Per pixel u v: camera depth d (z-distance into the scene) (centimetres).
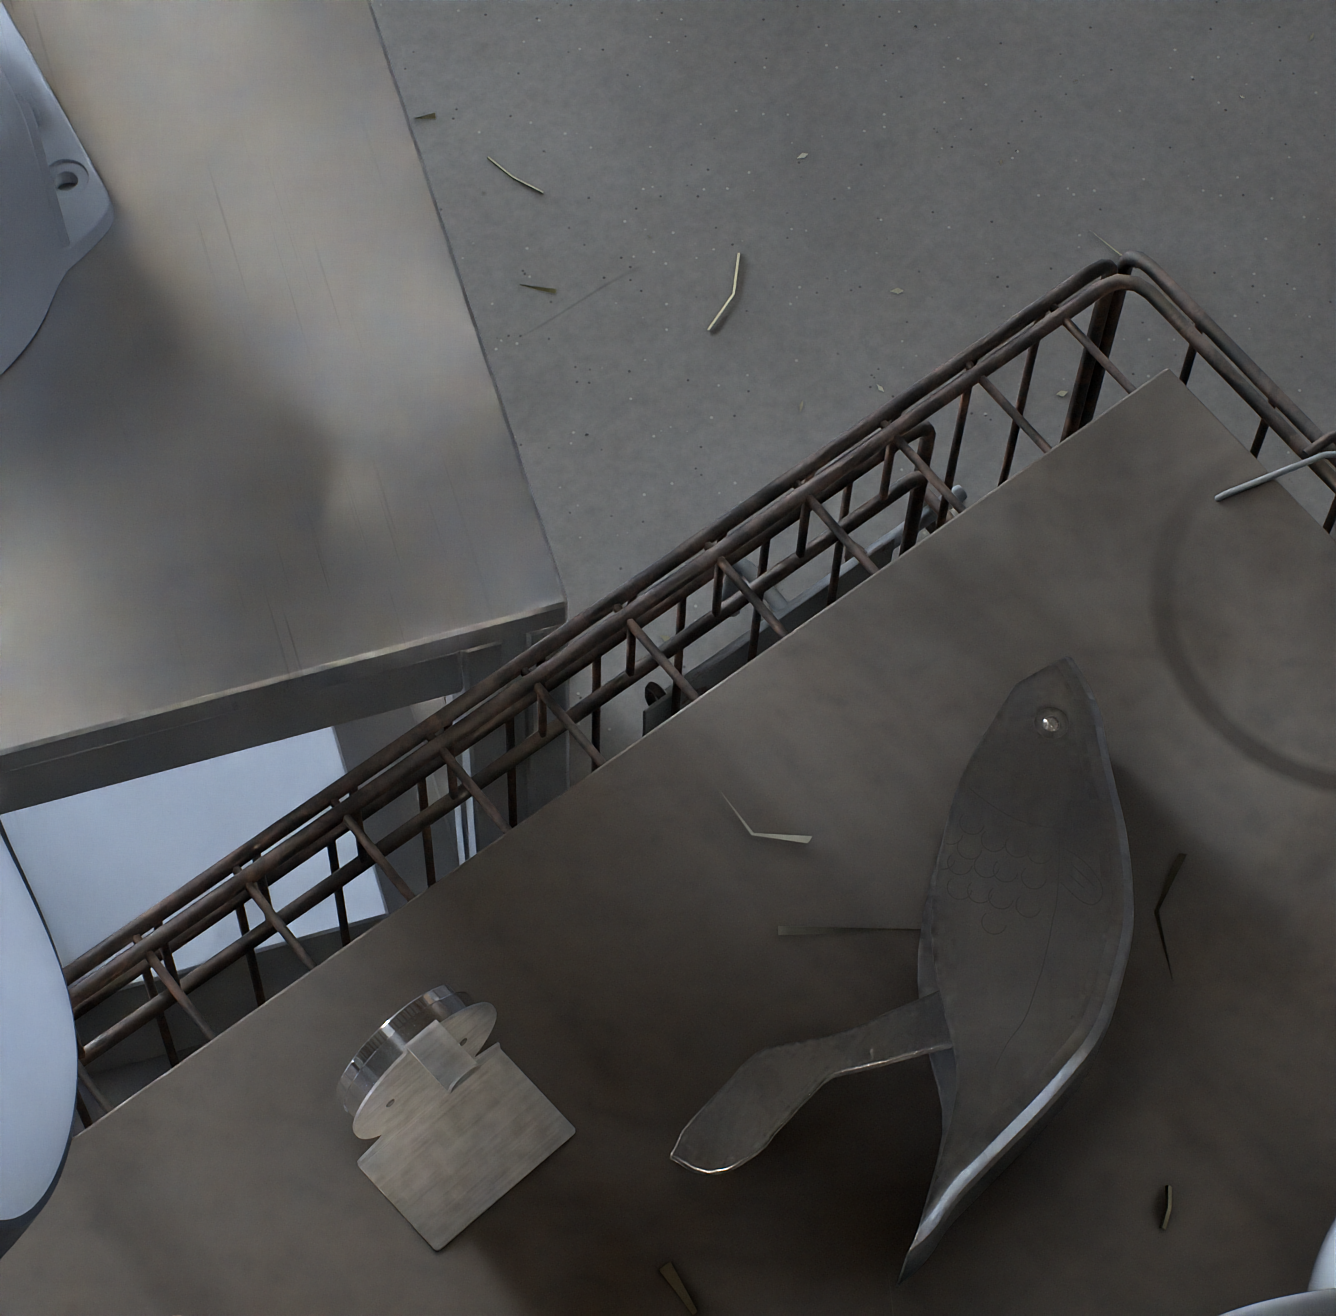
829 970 106.5
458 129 214.4
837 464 115.8
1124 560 112.9
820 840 108.3
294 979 168.3
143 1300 101.4
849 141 214.9
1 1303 101.2
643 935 106.8
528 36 217.6
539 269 210.2
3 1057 63.2
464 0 218.6
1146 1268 102.7
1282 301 210.7
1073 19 219.4
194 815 166.7
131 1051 170.1
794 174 213.7
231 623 123.1
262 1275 101.8
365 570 124.2
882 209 212.7
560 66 216.7
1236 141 215.7
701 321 208.9
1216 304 210.5
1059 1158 104.1
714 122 215.2
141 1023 113.8
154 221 130.3
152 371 127.5
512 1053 105.0
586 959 106.4
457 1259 102.2
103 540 124.4
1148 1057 105.5
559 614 124.4
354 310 128.9
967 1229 103.0
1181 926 107.4
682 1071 104.9
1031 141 215.2
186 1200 102.7
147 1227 102.3
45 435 126.2
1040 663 111.2
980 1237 102.9
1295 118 216.6
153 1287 101.5
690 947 106.7
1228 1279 102.6
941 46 218.2
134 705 121.6
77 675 122.0
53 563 123.9
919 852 108.2
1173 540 113.3
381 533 124.8
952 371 117.6
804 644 111.3
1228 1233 103.2
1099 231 212.5
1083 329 209.4
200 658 122.5
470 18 218.1
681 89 216.2
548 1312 101.6
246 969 165.3
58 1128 65.4
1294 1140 104.5
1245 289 211.0
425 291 129.3
